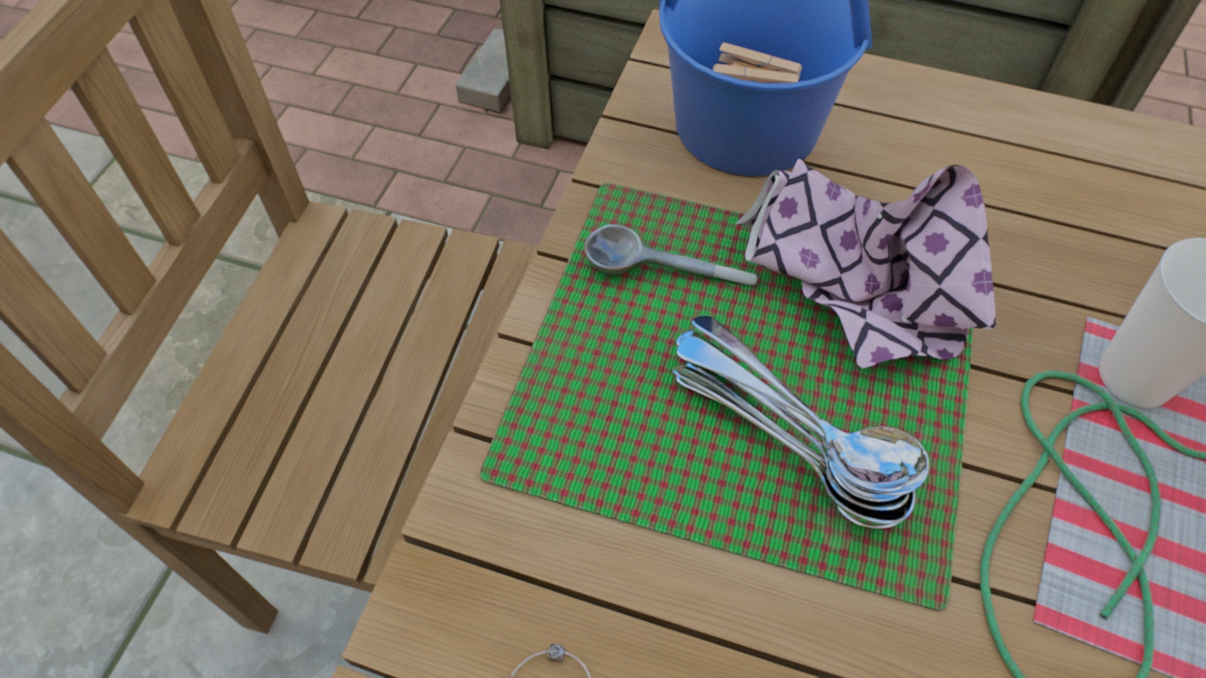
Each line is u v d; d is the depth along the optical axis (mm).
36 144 702
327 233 1102
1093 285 709
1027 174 779
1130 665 541
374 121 1858
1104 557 578
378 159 1795
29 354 1525
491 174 1771
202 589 1108
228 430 957
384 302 1042
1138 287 708
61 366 780
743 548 581
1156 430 627
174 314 918
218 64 910
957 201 629
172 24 831
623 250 710
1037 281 711
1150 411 641
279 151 1037
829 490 580
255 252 1657
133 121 807
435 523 593
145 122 823
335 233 1112
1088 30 1248
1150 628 546
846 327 643
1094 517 594
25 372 721
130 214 1710
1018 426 636
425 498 603
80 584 1296
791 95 681
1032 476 608
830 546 581
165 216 880
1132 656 542
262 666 1233
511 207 1723
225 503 898
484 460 616
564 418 635
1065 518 594
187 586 1296
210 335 1550
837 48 758
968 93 839
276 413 957
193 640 1252
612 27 1544
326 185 1753
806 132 735
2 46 664
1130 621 554
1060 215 752
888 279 669
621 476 609
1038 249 730
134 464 1408
